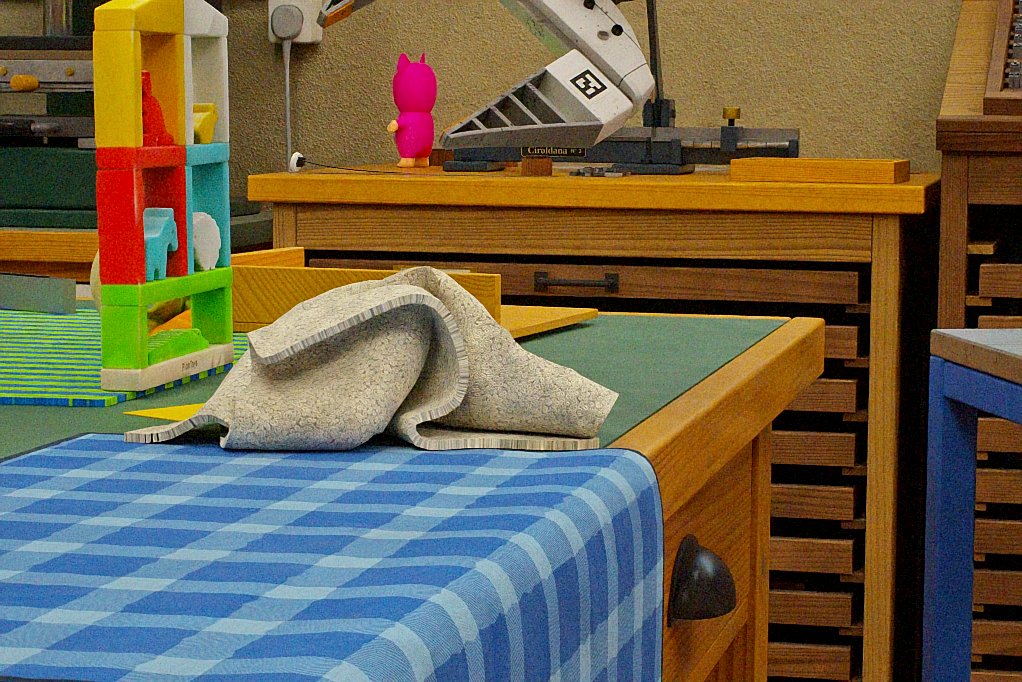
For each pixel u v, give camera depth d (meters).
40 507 0.894
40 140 3.397
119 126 1.202
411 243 2.969
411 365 1.052
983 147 2.792
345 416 1.029
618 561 0.939
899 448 3.016
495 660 0.757
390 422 1.067
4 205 3.124
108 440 1.067
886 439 2.860
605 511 0.933
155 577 0.767
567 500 0.909
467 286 1.465
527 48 3.516
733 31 3.447
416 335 1.055
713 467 1.226
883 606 2.879
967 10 3.174
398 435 1.064
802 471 3.215
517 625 0.786
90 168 3.091
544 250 2.932
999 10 3.058
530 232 2.934
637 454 1.030
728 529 1.521
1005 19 3.026
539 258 3.279
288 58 3.531
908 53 3.395
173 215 1.263
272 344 1.035
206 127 1.301
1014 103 2.779
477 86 3.538
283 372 1.055
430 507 0.901
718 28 3.451
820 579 3.148
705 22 3.455
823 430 3.140
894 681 3.052
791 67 3.433
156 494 0.925
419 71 3.318
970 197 2.813
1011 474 2.835
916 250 3.105
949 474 1.537
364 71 3.574
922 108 3.398
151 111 1.228
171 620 0.703
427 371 1.078
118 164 1.204
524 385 1.052
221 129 1.328
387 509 0.892
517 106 1.161
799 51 3.429
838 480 3.142
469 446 1.047
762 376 1.392
